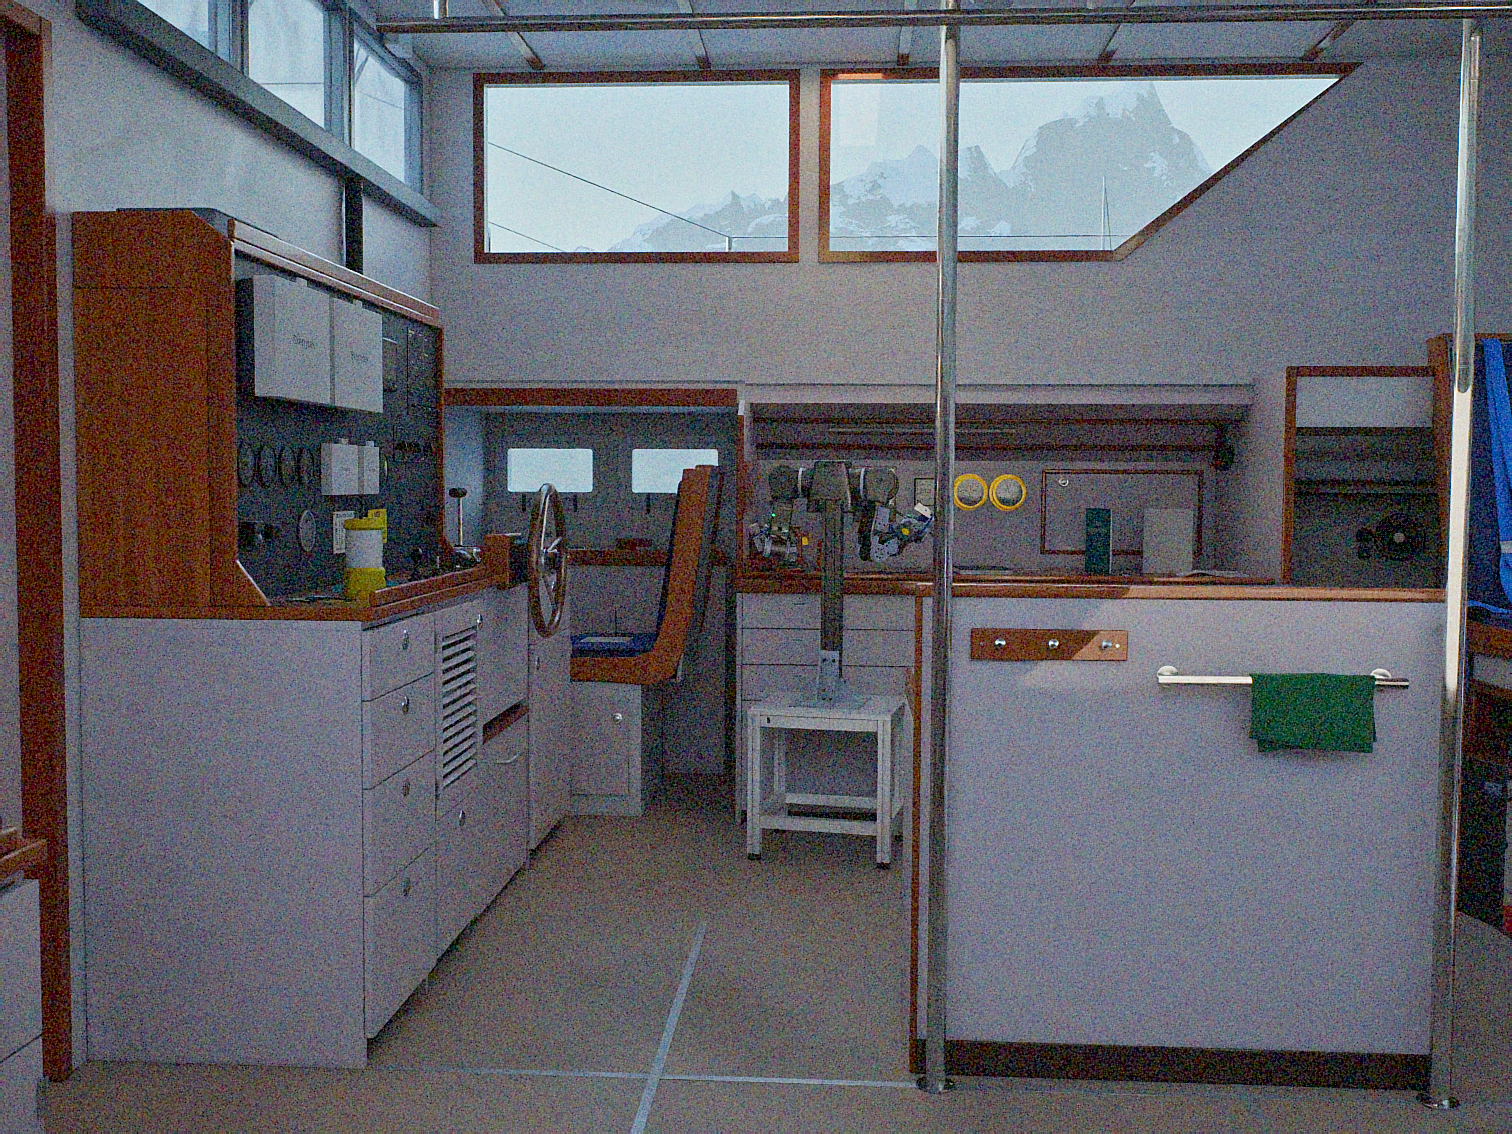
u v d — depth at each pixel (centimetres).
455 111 529.0
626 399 529.4
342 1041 290.9
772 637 496.9
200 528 287.1
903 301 522.3
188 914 291.6
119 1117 268.2
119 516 288.0
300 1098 277.0
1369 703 274.1
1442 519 467.7
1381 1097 280.7
